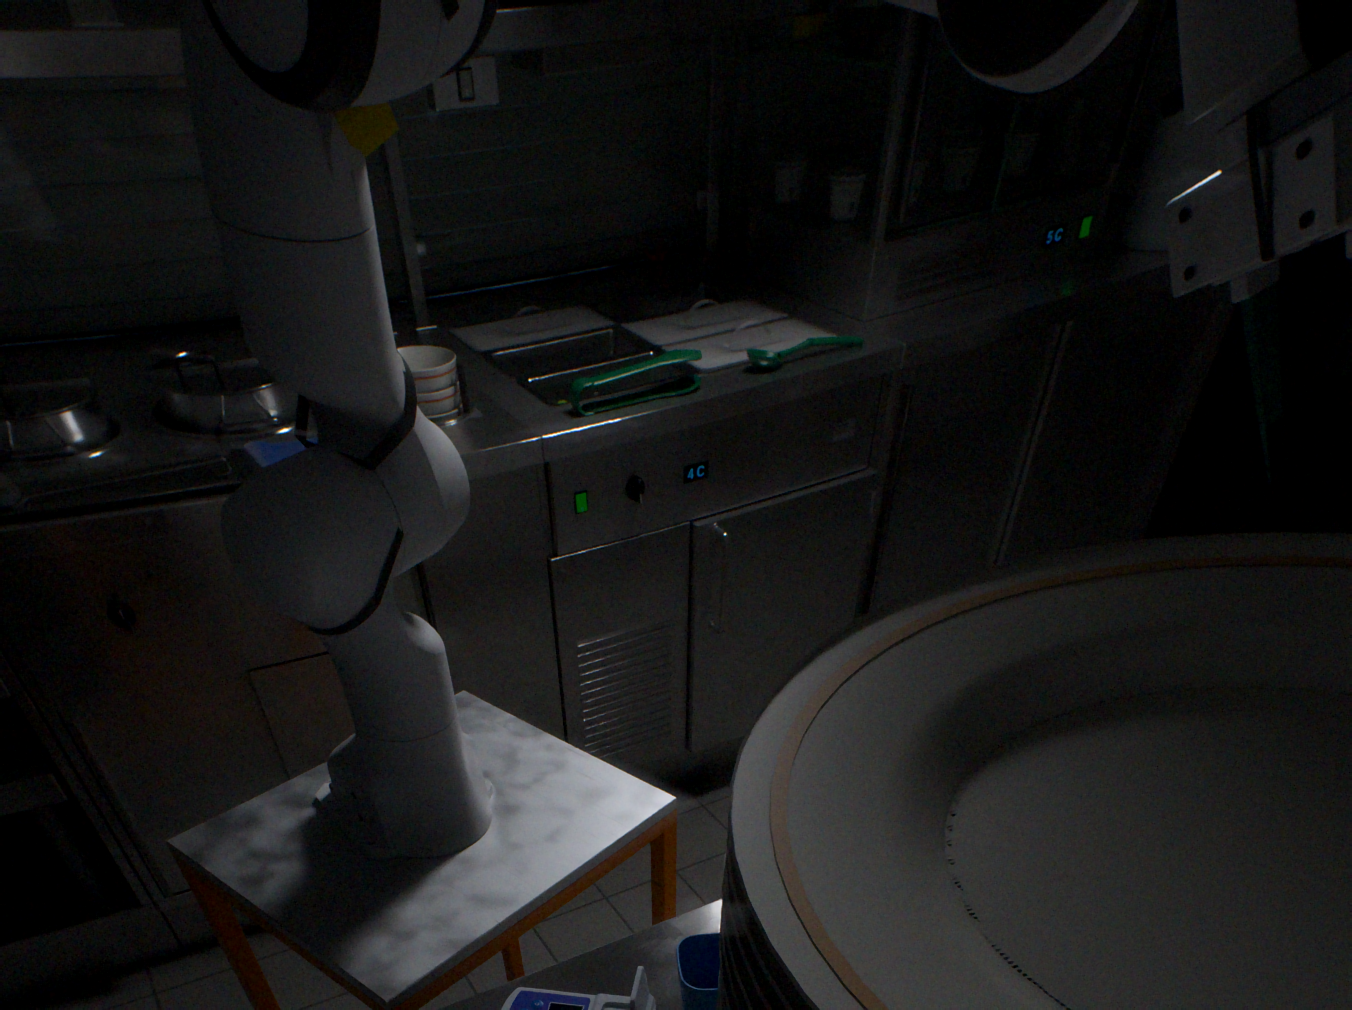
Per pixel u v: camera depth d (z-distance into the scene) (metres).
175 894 2.070
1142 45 2.069
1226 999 0.199
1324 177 0.486
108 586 1.640
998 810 0.243
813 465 2.111
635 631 2.150
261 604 1.756
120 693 1.747
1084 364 2.303
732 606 2.208
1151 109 2.839
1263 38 0.485
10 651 1.657
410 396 0.834
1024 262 2.222
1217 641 0.277
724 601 2.130
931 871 0.222
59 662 1.678
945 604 0.285
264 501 0.804
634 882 2.339
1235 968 0.204
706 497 2.033
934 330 2.059
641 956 0.883
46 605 1.620
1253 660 0.275
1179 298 2.321
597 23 1.828
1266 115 0.505
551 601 2.027
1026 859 0.230
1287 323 3.769
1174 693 0.274
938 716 0.256
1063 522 2.586
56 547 1.558
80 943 2.090
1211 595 0.284
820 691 0.257
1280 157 0.503
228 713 1.871
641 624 2.145
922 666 0.268
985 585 0.290
